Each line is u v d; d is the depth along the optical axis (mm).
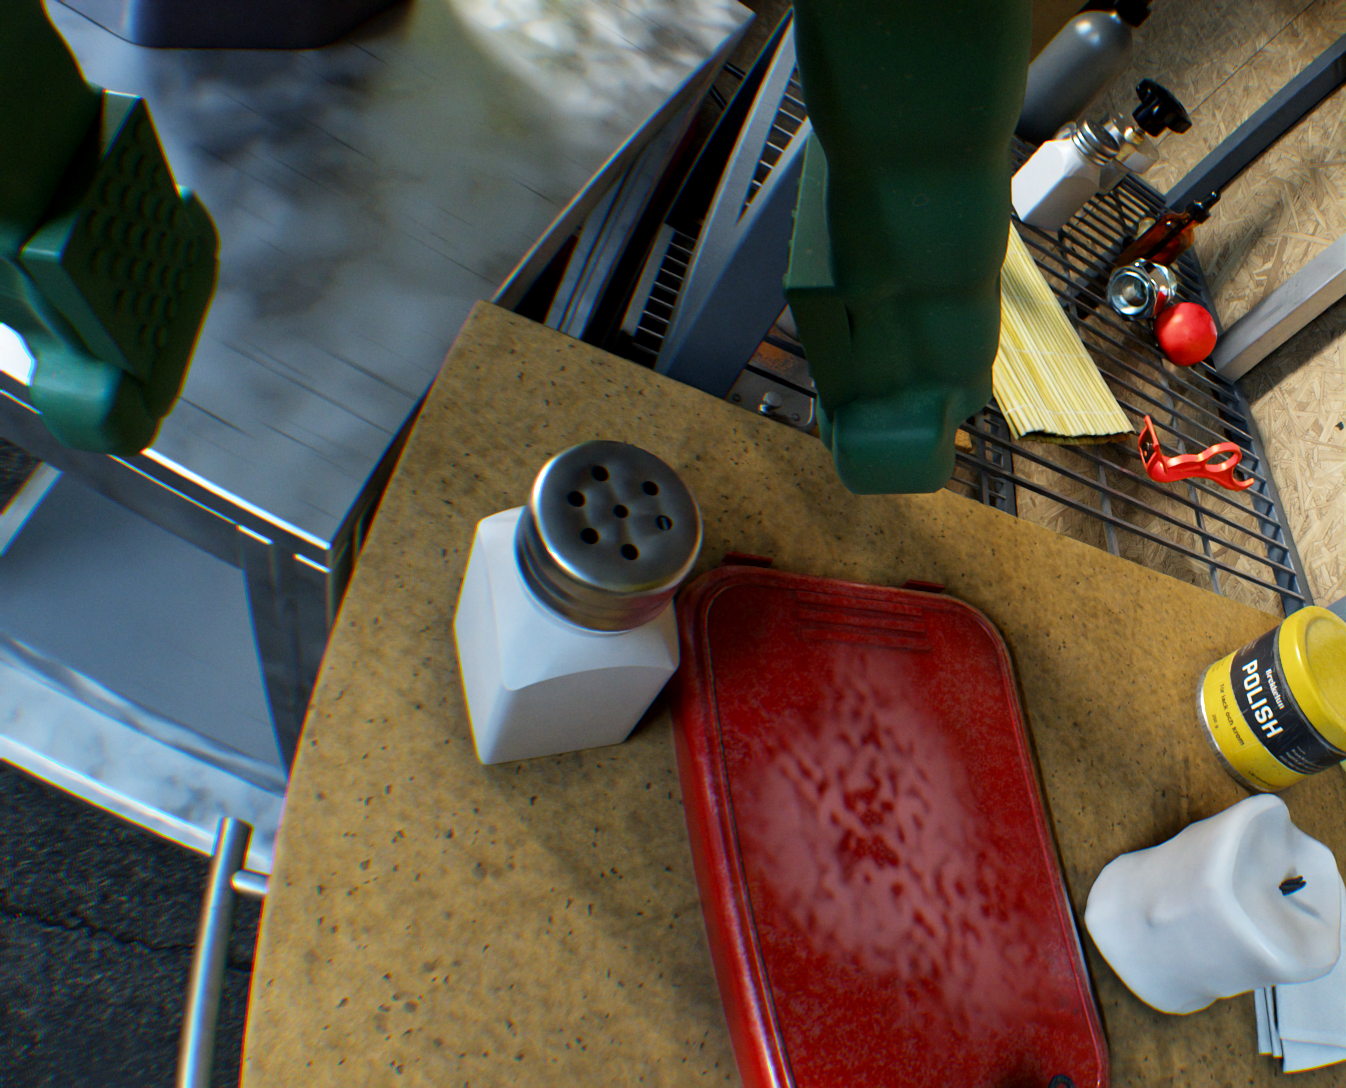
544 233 322
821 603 279
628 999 176
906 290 80
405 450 200
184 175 183
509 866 171
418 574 188
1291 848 313
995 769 297
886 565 333
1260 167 957
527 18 367
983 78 55
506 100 333
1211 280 948
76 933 350
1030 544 408
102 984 350
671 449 281
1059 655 380
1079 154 656
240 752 455
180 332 62
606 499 156
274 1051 102
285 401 199
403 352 244
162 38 177
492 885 165
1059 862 313
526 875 173
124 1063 333
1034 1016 247
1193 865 288
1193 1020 312
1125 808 356
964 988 236
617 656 168
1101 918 300
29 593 330
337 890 133
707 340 306
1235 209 962
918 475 102
